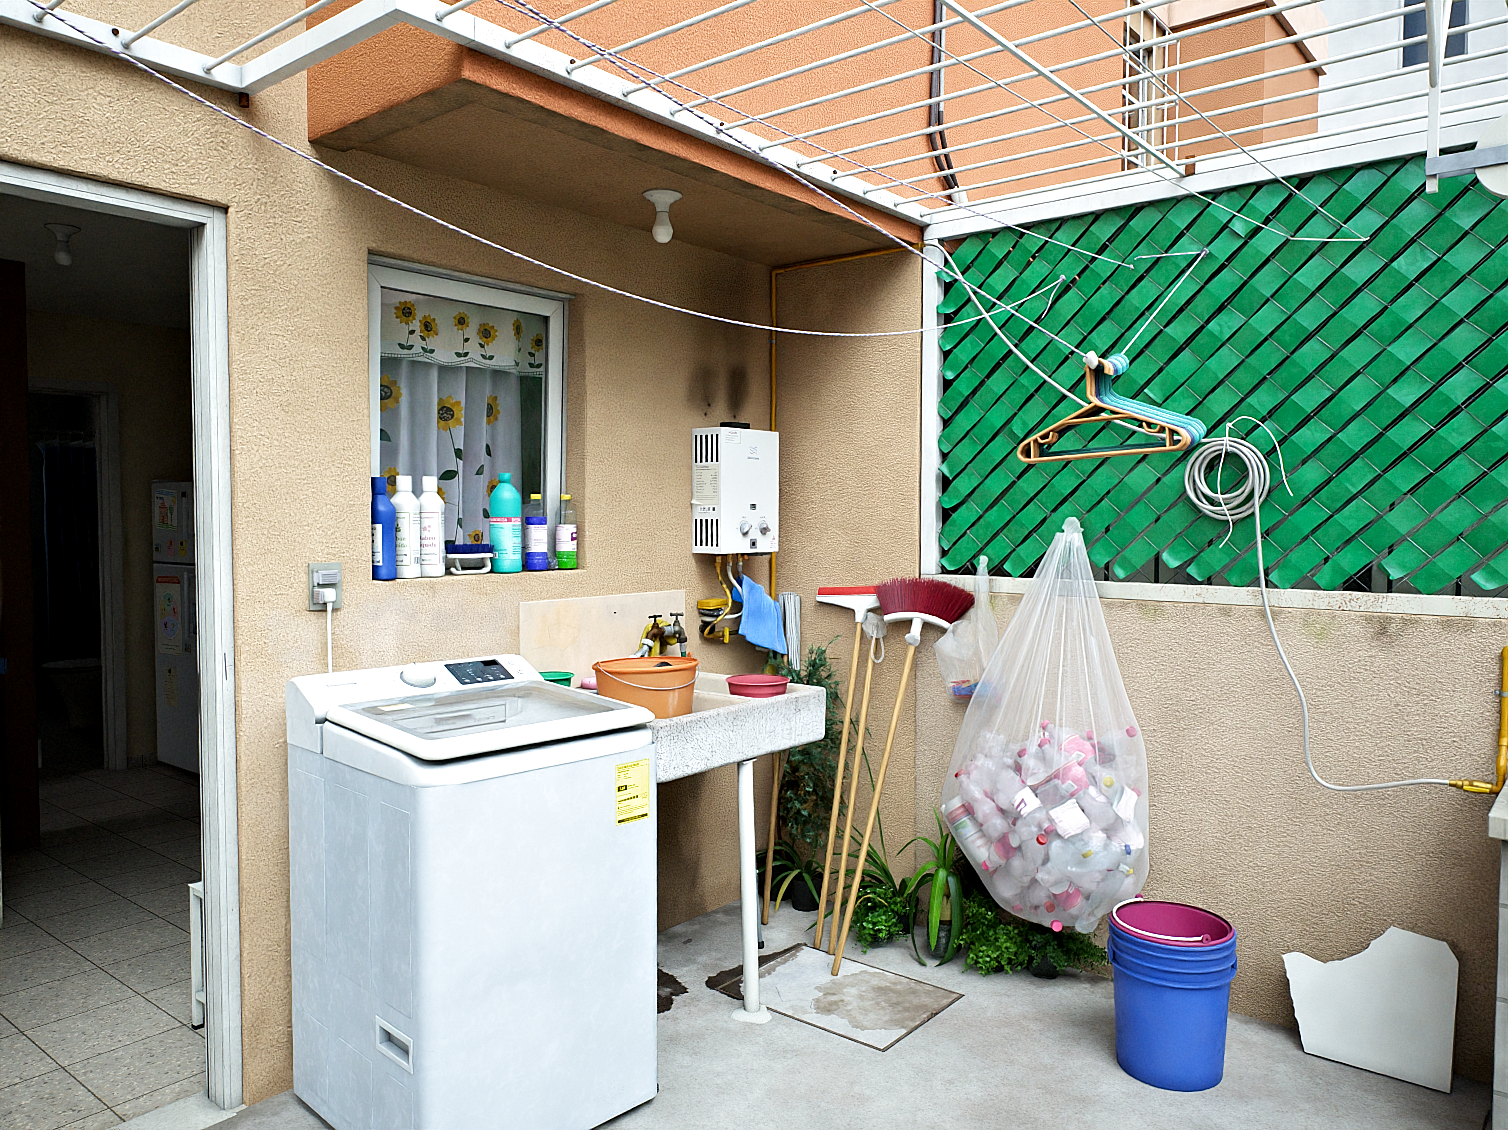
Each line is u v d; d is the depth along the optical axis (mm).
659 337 3602
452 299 3074
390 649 2861
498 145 2714
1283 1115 2572
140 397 5997
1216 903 3122
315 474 2687
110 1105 2607
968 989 3249
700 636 3801
